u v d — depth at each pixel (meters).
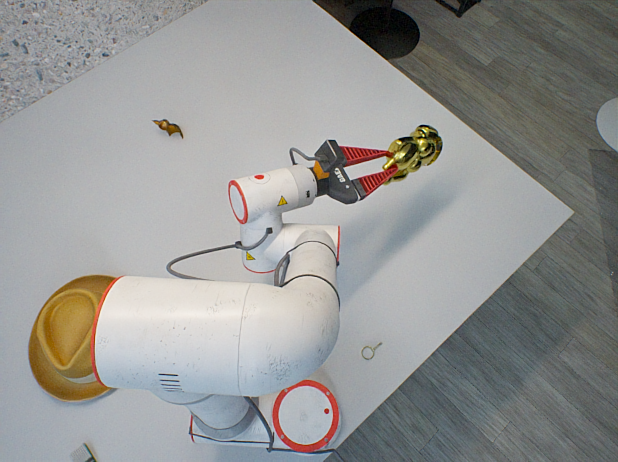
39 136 1.275
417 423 1.617
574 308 1.779
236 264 1.117
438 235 1.143
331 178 0.849
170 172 1.224
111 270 1.113
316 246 0.706
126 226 1.161
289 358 0.432
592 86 2.218
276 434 0.782
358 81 1.344
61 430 0.969
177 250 1.133
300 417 0.779
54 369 0.954
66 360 0.934
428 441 1.593
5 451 0.954
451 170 1.219
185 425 0.971
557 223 1.154
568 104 2.176
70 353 0.942
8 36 1.147
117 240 1.145
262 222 0.791
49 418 0.979
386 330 1.049
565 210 1.168
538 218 1.160
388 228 1.152
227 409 0.647
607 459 1.566
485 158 1.233
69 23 1.228
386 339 1.040
